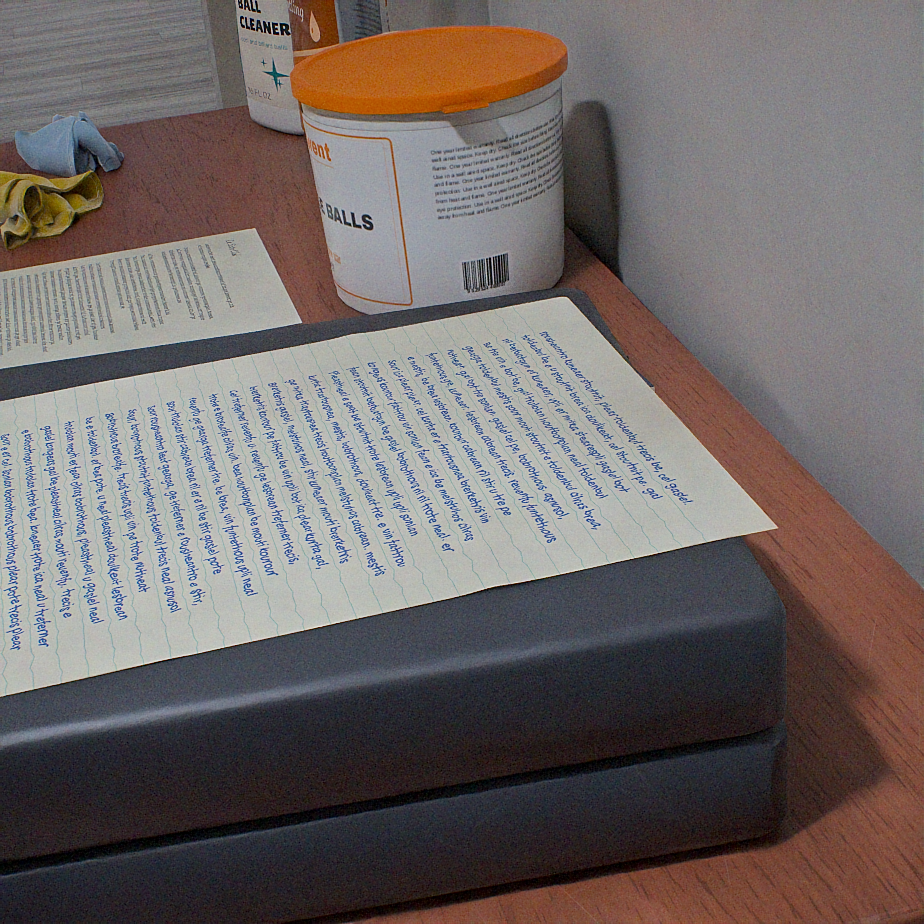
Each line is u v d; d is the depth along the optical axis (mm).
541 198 931
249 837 496
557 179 944
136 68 5284
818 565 676
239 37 1309
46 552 561
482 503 563
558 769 506
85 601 530
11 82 5275
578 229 1096
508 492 569
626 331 904
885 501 713
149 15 5986
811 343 758
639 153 944
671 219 913
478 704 487
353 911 522
